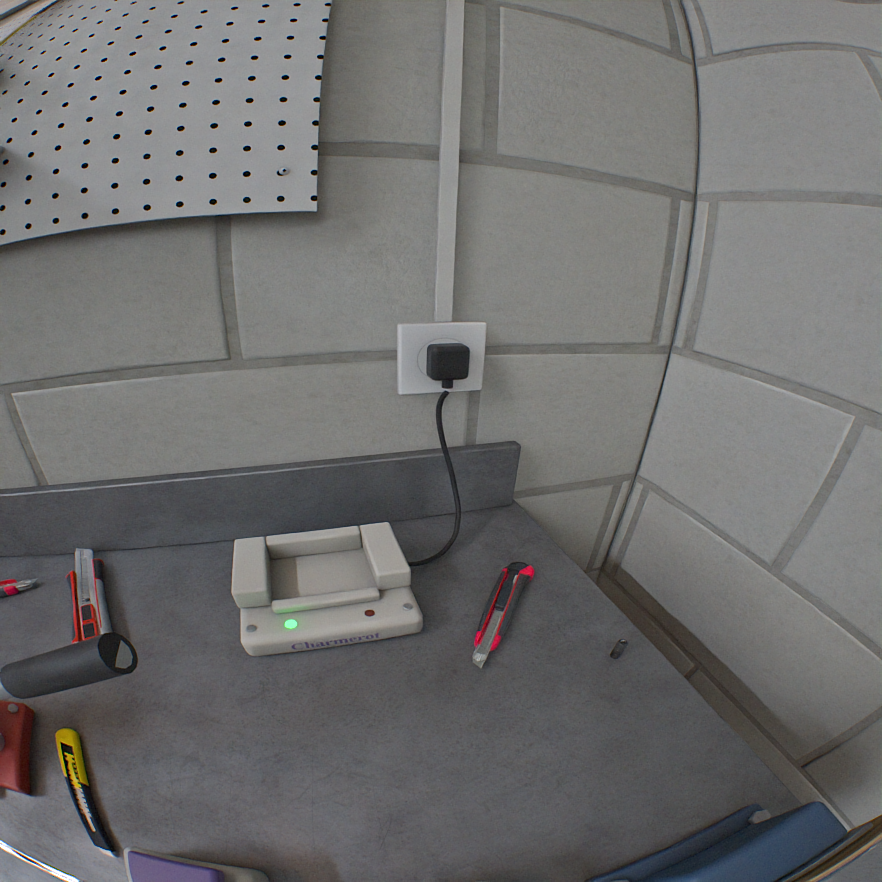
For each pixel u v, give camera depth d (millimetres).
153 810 162
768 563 413
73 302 309
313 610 333
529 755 235
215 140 261
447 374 413
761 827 112
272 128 269
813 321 335
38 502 364
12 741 164
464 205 368
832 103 210
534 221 393
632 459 601
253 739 237
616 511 650
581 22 277
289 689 283
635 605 641
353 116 299
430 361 408
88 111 209
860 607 304
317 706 270
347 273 372
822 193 281
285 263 352
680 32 291
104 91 203
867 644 288
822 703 317
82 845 100
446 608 376
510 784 213
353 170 326
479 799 203
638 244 435
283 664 306
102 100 207
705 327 462
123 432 381
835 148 242
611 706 271
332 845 163
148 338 347
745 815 148
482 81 304
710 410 477
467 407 481
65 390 343
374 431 463
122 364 351
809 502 366
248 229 328
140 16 156
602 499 624
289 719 257
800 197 304
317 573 377
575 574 421
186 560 417
